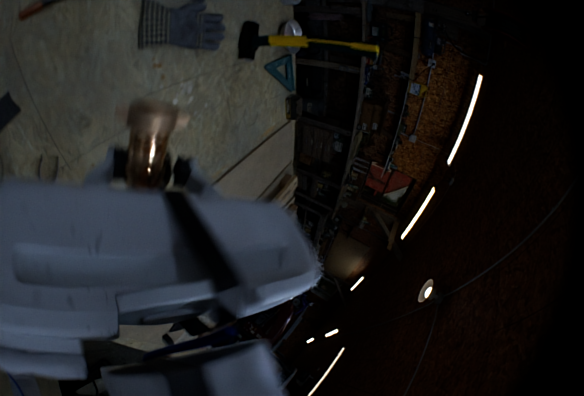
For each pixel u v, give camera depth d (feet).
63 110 0.953
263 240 0.408
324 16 5.326
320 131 9.339
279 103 2.716
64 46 0.754
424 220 7.977
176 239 0.315
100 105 1.141
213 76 1.741
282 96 2.699
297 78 8.402
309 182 13.757
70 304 0.170
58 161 1.022
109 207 0.286
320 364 11.040
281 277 0.333
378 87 7.302
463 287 2.586
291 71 2.514
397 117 7.425
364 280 17.014
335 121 9.547
